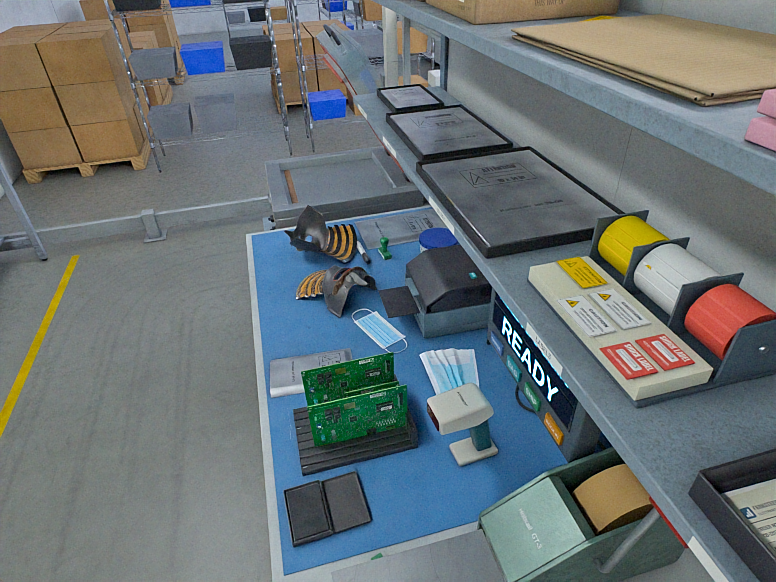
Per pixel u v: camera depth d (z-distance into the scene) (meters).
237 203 3.685
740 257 0.704
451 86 1.611
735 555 0.433
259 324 1.405
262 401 1.177
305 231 1.711
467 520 0.924
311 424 1.007
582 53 0.528
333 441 1.056
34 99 4.228
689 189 0.769
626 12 0.785
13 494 2.023
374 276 1.570
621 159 0.903
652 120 0.410
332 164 2.335
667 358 0.580
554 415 0.866
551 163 1.080
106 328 2.851
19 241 3.356
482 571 0.774
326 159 2.325
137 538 1.857
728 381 0.582
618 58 0.494
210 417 2.303
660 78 0.438
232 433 2.226
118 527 1.894
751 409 0.558
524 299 0.733
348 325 1.384
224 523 1.890
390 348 1.303
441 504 0.951
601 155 0.955
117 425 2.286
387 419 1.060
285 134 5.095
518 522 0.787
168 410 2.346
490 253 0.817
